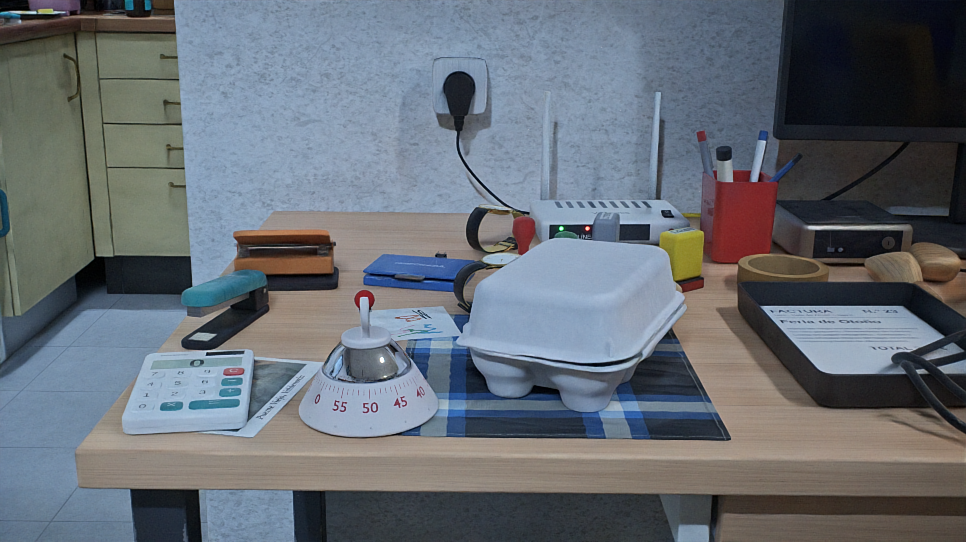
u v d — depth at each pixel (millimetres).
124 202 3385
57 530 2080
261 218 1453
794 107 1261
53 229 3094
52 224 3086
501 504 1574
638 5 1378
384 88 1406
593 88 1407
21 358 2967
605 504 1575
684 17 1382
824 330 966
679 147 1429
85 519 2122
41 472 2313
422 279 1083
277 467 733
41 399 2694
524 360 779
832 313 1014
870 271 1112
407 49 1392
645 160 1433
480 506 1575
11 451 2409
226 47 1390
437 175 1438
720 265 1201
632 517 1581
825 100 1258
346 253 1228
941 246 1139
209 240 1462
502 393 819
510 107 1413
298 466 733
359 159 1431
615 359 761
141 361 2958
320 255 1100
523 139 1425
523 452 735
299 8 1377
